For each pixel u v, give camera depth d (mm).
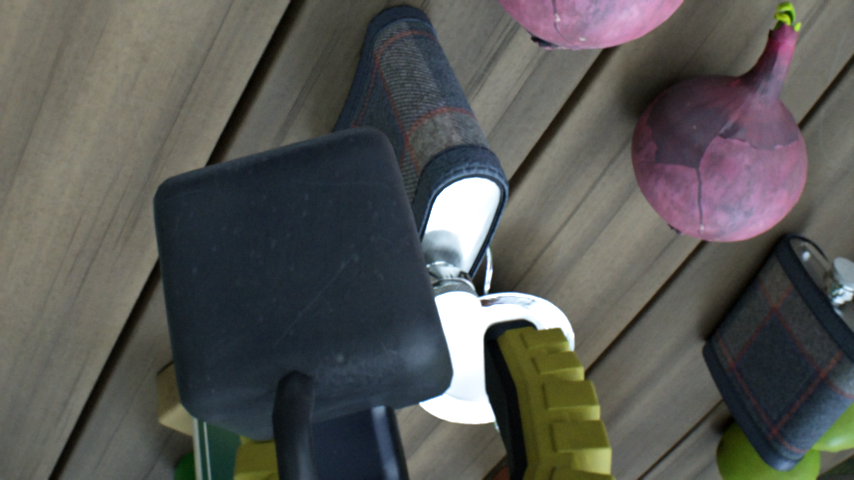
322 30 336
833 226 480
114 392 427
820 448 510
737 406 463
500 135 384
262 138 358
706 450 598
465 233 275
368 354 73
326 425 85
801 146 347
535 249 430
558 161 400
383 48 322
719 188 337
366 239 78
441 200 265
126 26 318
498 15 349
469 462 531
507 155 392
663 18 281
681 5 366
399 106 297
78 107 332
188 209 81
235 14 325
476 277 433
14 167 341
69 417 432
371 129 84
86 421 440
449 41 351
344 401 78
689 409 557
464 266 284
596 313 471
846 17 392
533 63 366
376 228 78
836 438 500
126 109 337
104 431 443
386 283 76
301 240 78
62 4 308
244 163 83
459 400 434
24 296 380
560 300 458
